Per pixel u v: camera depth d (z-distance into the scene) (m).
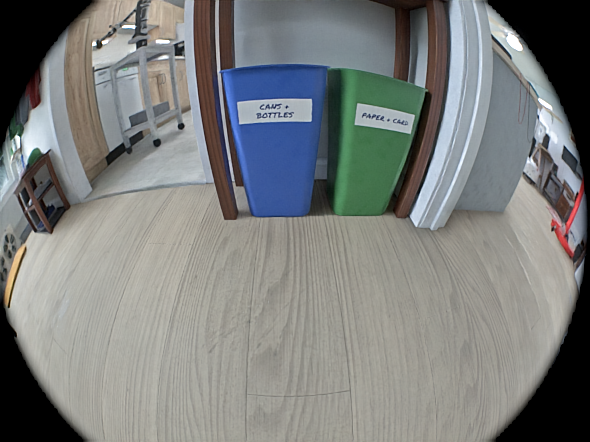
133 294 0.364
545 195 1.138
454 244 0.476
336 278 0.422
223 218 0.569
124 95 0.971
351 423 0.191
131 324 0.306
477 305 0.313
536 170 1.032
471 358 0.218
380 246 0.485
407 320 0.332
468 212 0.597
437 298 0.357
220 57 0.380
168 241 0.500
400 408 0.193
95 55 0.575
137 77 1.039
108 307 0.320
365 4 0.265
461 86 0.229
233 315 0.358
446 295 0.358
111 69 0.620
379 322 0.338
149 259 0.449
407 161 0.573
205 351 0.296
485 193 0.541
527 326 0.177
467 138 0.313
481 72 0.169
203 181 0.726
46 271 0.323
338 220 0.559
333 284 0.411
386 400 0.214
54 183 0.504
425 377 0.229
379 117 0.353
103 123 0.840
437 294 0.365
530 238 0.450
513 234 0.486
